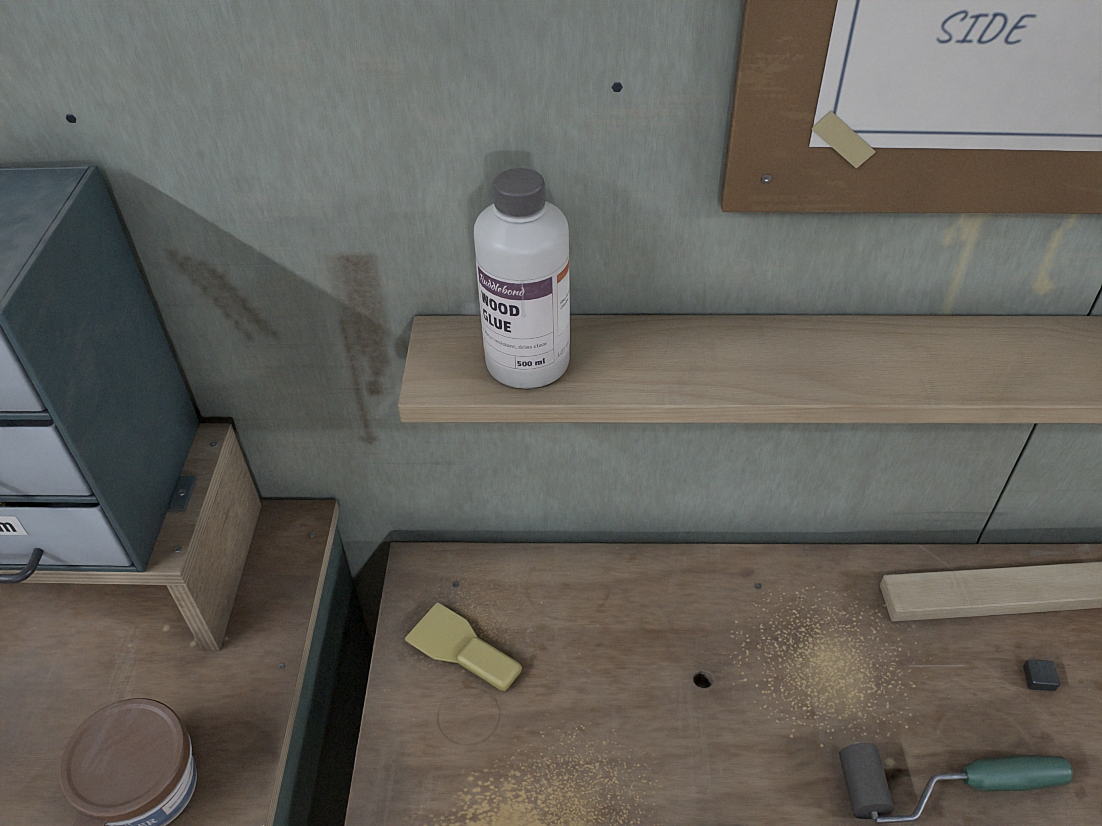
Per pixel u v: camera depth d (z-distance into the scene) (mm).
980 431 919
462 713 892
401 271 798
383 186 739
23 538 769
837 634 941
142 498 793
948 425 915
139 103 691
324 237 774
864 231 758
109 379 736
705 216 752
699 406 745
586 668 922
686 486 988
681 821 818
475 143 710
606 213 752
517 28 647
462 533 1054
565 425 927
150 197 750
